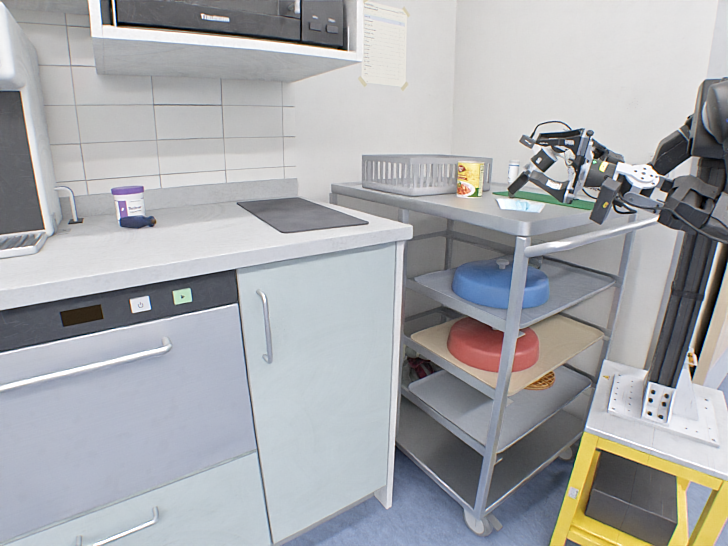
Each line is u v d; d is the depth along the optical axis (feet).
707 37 2.945
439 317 6.470
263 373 2.586
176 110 3.539
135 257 2.081
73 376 1.899
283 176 4.342
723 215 1.833
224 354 2.381
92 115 3.149
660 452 2.470
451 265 6.096
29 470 1.860
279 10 2.617
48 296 1.695
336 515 3.697
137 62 2.745
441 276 3.878
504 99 4.789
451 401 3.837
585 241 2.387
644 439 2.595
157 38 2.208
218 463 2.568
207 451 2.467
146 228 2.804
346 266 2.758
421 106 5.199
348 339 2.932
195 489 2.491
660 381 2.810
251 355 2.502
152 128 3.460
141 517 2.308
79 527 2.088
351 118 4.654
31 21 2.723
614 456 3.354
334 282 2.734
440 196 3.742
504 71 4.705
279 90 4.058
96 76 3.088
